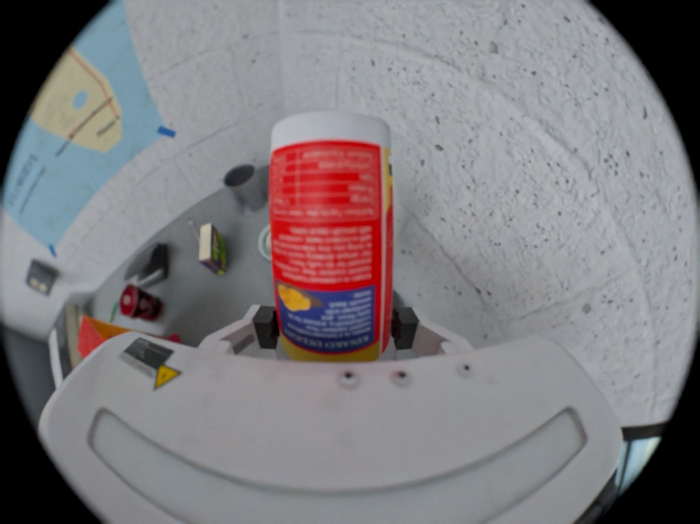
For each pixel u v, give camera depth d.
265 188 0.489
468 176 0.171
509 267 0.179
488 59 0.077
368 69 0.174
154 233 0.413
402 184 0.263
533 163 0.105
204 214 0.446
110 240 0.293
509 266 0.178
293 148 0.056
